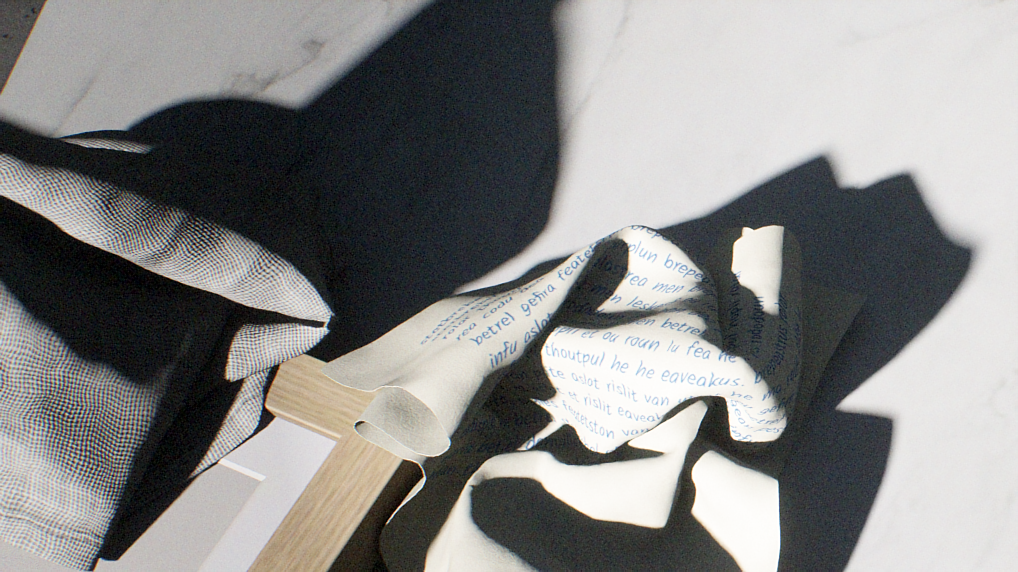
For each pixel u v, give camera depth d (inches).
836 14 30.00
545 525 25.32
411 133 28.88
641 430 25.12
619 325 24.98
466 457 25.95
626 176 28.54
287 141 28.80
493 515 24.82
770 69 29.49
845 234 28.09
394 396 24.96
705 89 29.30
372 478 24.83
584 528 25.30
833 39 29.77
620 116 29.05
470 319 25.04
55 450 23.75
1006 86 29.36
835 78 29.41
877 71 29.48
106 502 24.12
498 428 26.11
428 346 25.15
